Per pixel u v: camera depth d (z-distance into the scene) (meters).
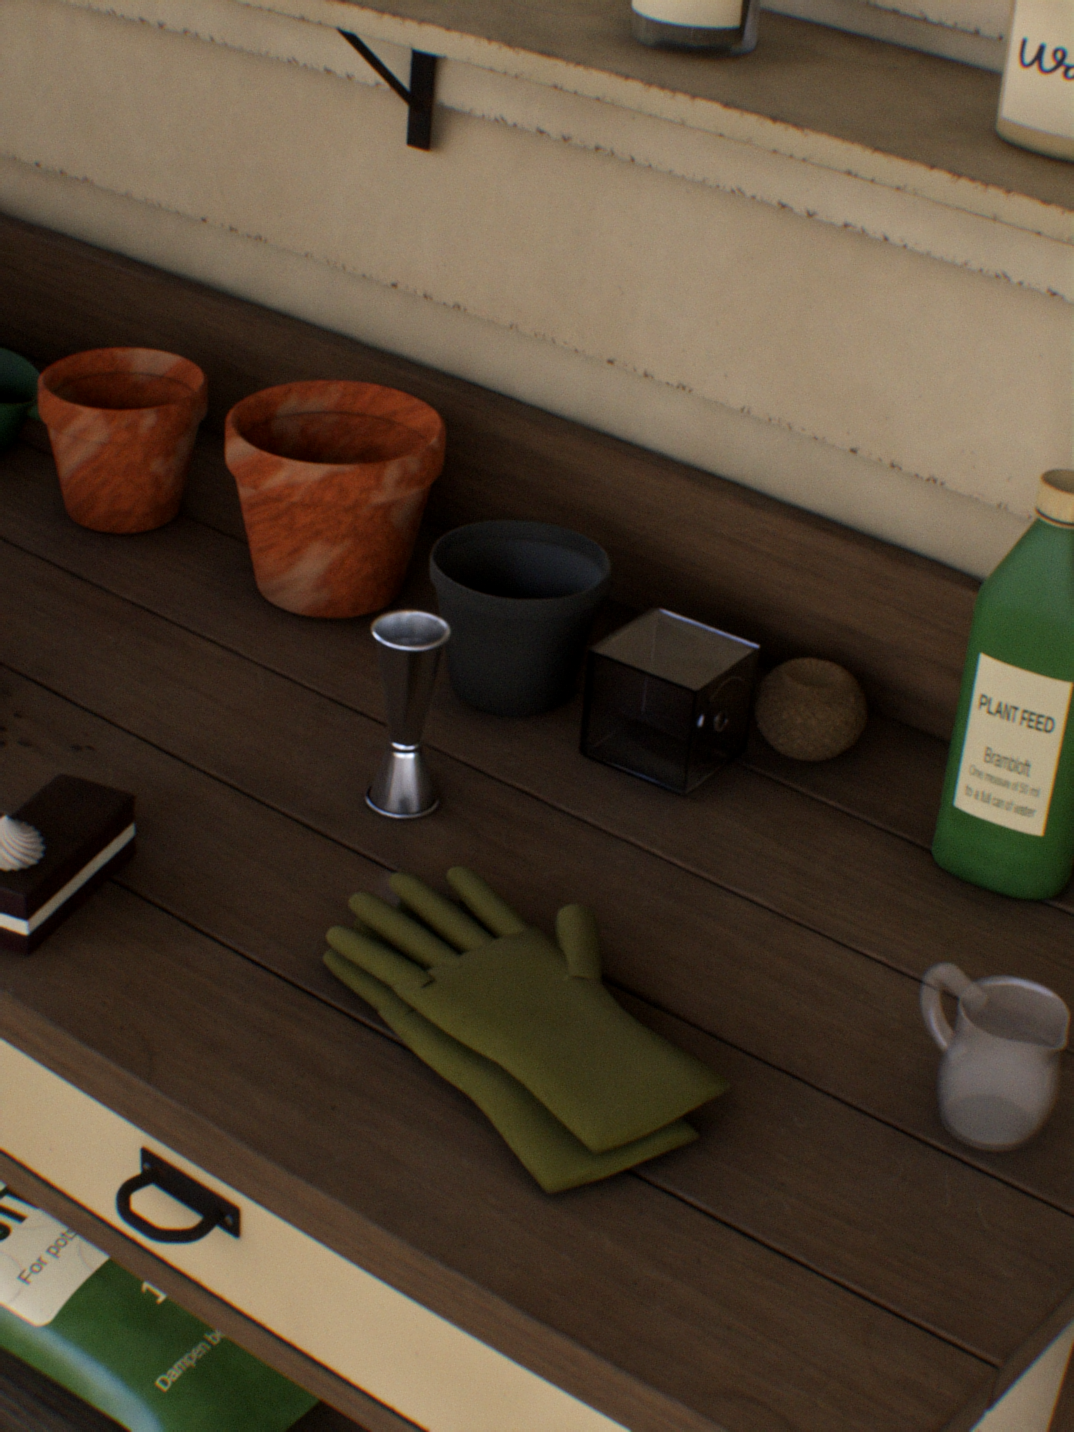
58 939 1.409
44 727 1.606
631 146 1.691
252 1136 1.276
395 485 1.691
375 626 1.502
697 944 1.450
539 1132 1.276
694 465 1.768
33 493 1.898
